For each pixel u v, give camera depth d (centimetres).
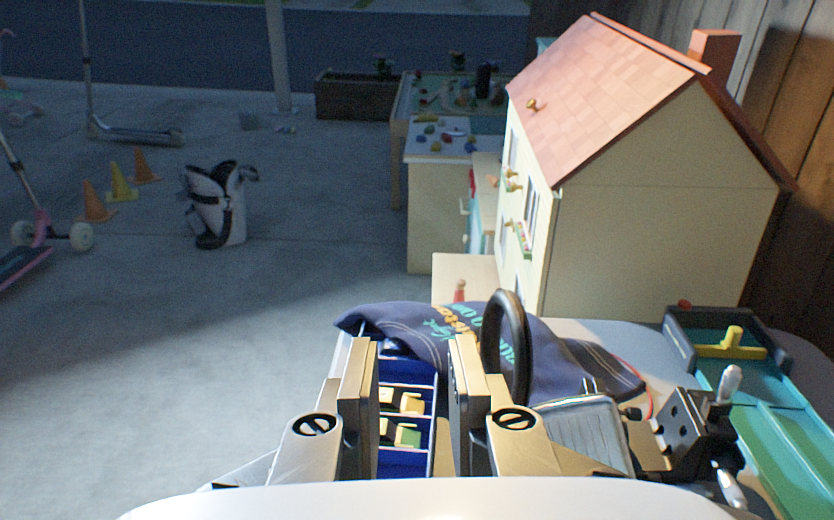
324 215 280.7
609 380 66.8
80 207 281.5
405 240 259.0
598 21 114.6
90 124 367.4
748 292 121.1
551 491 8.9
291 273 231.1
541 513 8.3
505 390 14.8
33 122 396.4
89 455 150.6
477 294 131.5
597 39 101.9
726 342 69.9
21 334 194.2
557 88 99.6
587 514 8.3
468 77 356.4
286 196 300.2
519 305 50.4
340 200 297.5
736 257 80.5
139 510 8.9
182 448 152.4
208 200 244.4
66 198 289.7
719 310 75.1
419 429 59.2
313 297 215.9
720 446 51.8
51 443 154.2
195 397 168.7
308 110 450.4
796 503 53.9
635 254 80.8
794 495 54.6
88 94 360.2
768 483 54.7
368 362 15.0
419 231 223.0
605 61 91.5
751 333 74.5
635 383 66.5
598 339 74.6
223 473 145.5
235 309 208.1
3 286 207.6
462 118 256.3
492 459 11.3
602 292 84.0
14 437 156.3
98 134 380.1
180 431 157.4
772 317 113.0
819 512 53.3
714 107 70.8
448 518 8.2
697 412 53.4
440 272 139.9
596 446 48.7
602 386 56.0
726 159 73.8
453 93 318.9
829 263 98.6
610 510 8.4
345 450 12.3
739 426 61.6
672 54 77.4
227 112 437.4
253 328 198.2
